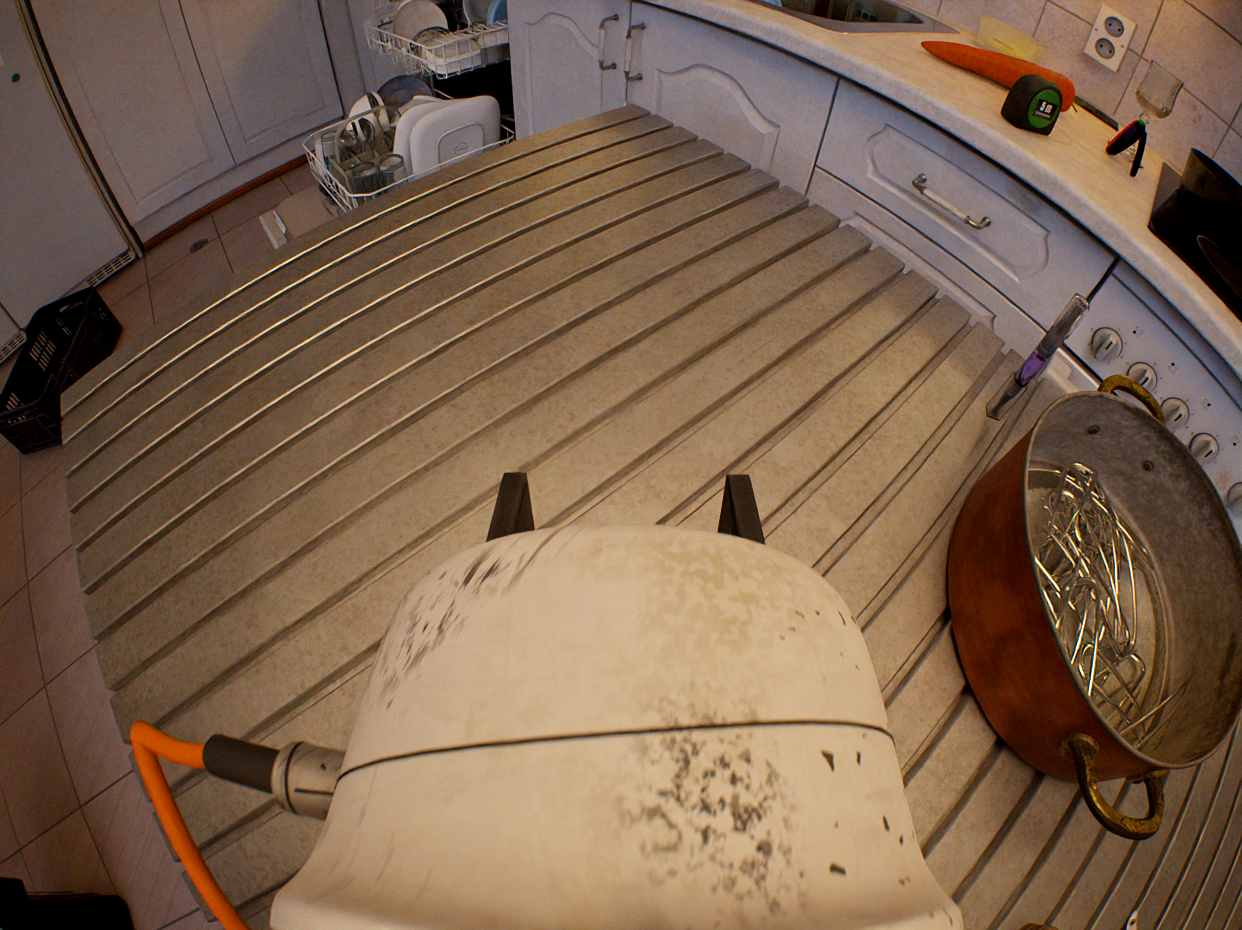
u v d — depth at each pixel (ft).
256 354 1.437
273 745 0.908
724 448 1.311
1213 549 0.917
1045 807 0.841
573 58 3.000
